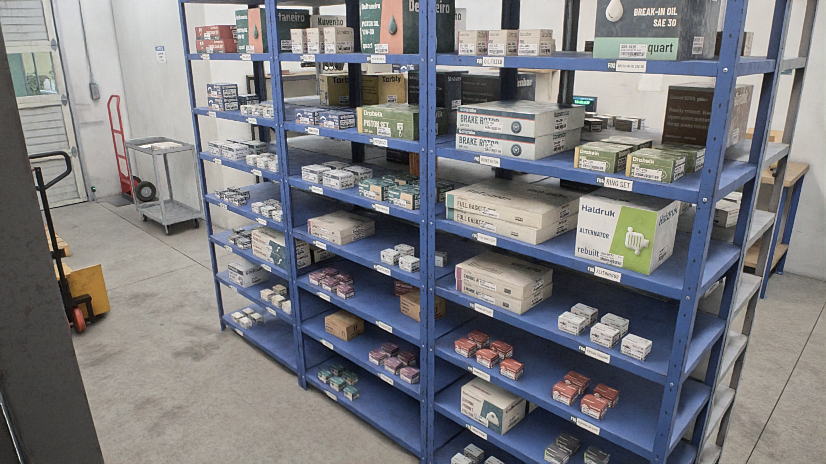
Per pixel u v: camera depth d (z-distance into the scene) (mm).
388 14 1897
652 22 1297
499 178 2094
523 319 1780
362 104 2817
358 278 2735
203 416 2737
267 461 2439
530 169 1614
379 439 2576
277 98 2454
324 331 2755
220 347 3368
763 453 2424
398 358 2474
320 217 2604
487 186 1981
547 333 1715
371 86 3024
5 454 396
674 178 1380
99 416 2728
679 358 1423
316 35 2203
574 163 1536
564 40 2408
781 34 1433
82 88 6282
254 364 3189
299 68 5604
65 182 6347
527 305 1830
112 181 6766
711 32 1412
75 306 3506
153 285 4240
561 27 5228
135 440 2562
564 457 1838
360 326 2706
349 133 2161
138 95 6326
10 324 370
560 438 1924
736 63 1177
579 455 1903
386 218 2806
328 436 2598
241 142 3087
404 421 2548
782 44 1474
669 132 1876
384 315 2364
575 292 1965
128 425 2665
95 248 5025
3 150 345
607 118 2195
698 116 1796
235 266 3280
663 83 4694
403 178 2275
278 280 3349
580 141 1941
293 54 2295
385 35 1931
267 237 2906
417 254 2332
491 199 1820
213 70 4957
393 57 1893
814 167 4050
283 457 2463
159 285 4240
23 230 364
